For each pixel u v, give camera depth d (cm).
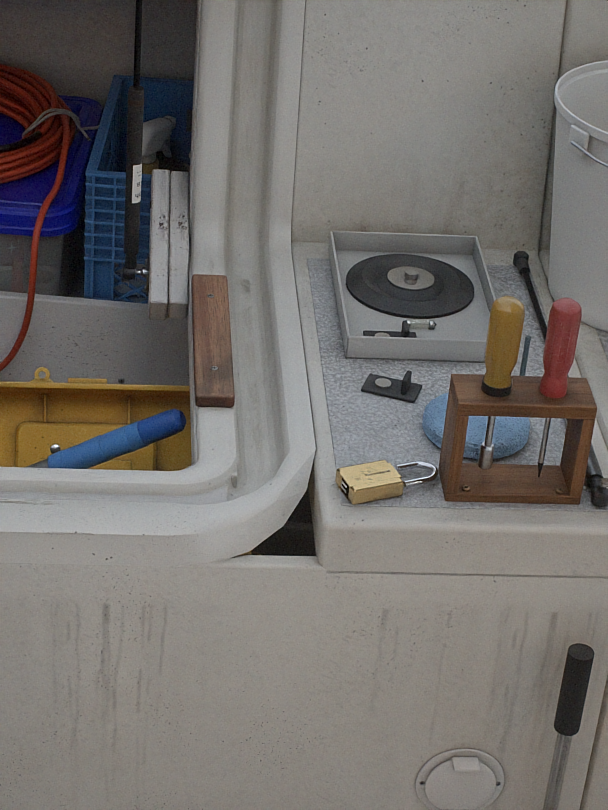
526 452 200.3
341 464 195.8
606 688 201.6
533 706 201.6
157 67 280.2
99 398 241.5
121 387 236.4
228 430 201.4
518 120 233.0
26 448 239.5
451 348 213.9
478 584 192.5
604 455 201.2
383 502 190.7
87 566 188.2
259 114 234.6
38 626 191.8
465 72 230.2
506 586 192.8
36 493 191.6
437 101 231.3
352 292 225.2
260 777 204.5
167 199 238.1
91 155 252.2
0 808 204.5
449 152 233.9
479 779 205.2
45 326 256.6
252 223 239.5
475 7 227.3
